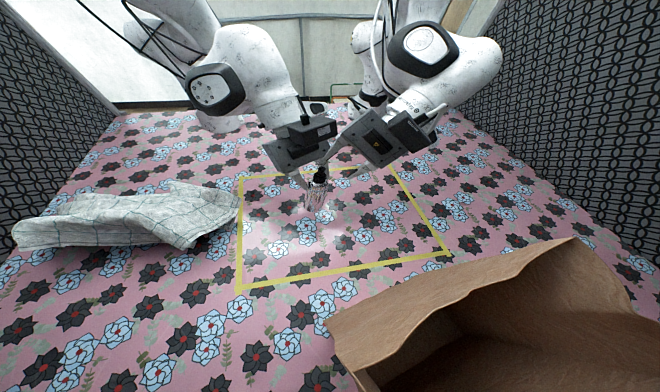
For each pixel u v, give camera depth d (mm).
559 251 209
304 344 396
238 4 1738
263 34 293
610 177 575
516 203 647
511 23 738
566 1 596
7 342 380
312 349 391
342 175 697
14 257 479
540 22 660
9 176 507
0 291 433
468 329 383
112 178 647
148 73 2122
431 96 326
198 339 394
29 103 576
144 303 429
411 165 744
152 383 353
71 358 369
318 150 418
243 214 580
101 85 2165
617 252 550
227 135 816
